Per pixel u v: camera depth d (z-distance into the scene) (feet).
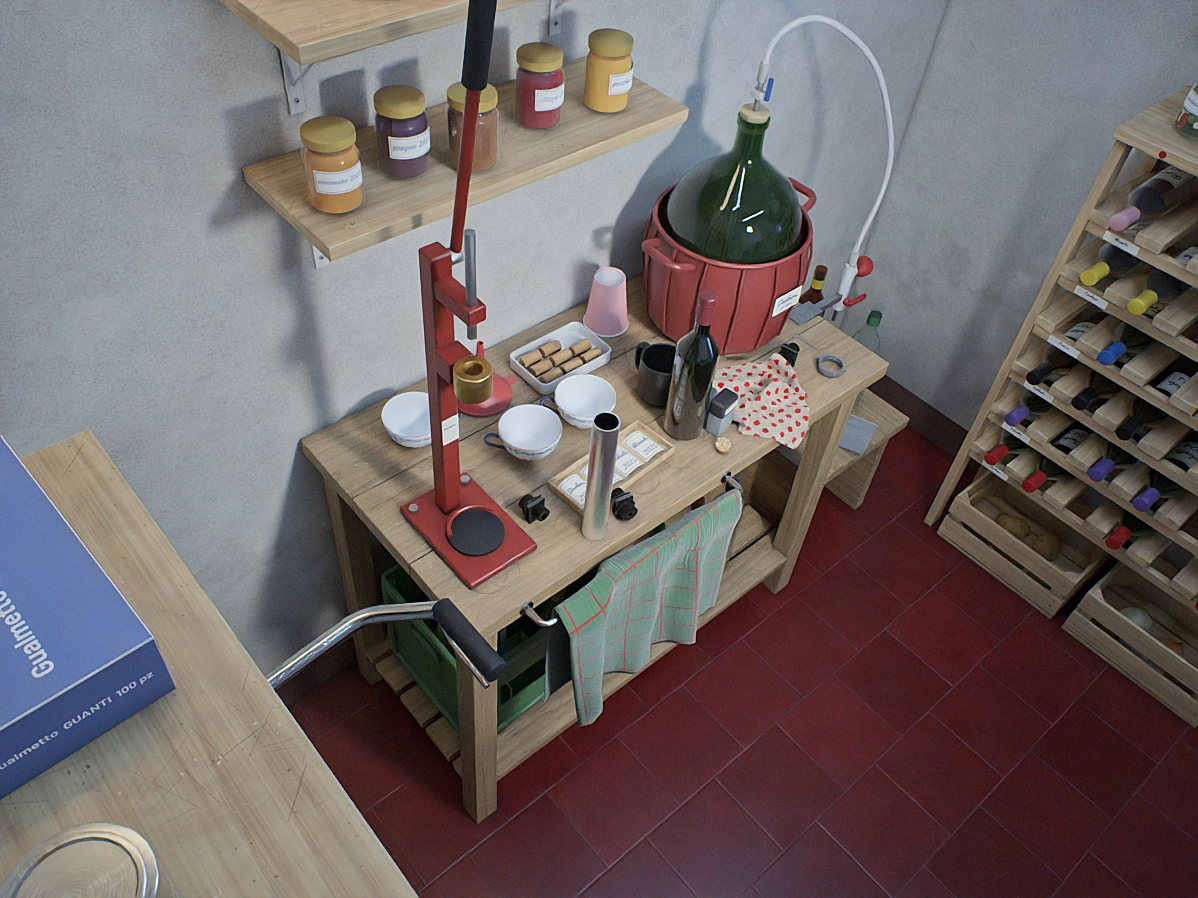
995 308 8.246
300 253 4.788
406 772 6.828
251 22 3.559
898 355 9.266
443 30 4.578
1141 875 6.703
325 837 1.909
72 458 2.515
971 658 7.782
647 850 6.575
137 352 4.512
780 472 7.780
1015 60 7.213
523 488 5.392
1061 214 7.456
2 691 1.860
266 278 4.742
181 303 4.512
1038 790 7.064
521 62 4.477
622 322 6.306
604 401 5.775
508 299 6.037
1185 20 6.290
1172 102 6.244
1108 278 7.328
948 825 6.840
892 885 6.533
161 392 4.732
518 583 4.959
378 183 4.289
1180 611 8.060
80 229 3.996
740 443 5.743
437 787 6.770
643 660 5.839
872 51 7.108
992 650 7.847
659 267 5.902
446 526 5.043
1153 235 6.172
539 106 4.578
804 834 6.723
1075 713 7.512
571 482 5.395
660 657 7.088
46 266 3.994
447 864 6.425
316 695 7.178
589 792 6.819
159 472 5.018
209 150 4.160
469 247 3.782
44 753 1.929
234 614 6.087
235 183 4.332
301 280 4.889
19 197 3.767
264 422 5.293
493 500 5.262
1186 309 6.394
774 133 6.895
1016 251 7.871
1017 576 8.156
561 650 5.347
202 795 1.949
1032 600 8.148
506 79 5.000
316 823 1.926
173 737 2.027
